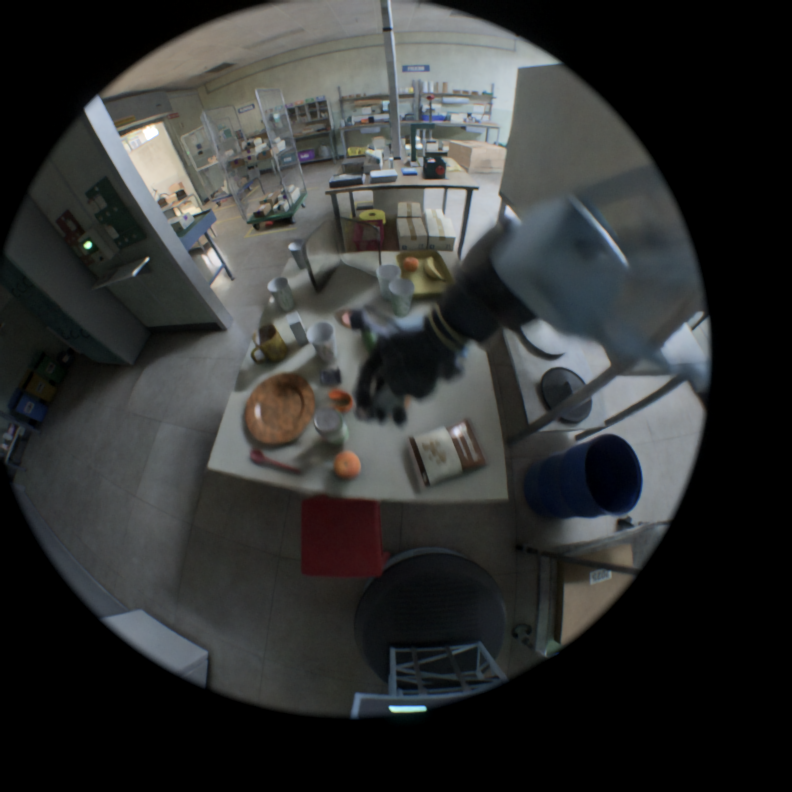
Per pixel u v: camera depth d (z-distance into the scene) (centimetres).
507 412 122.5
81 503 115.8
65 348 225.3
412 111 395.0
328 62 316.9
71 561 83.7
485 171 355.3
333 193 144.9
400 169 157.1
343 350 72.6
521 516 90.6
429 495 46.9
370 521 68.4
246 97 379.5
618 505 52.5
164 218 117.5
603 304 10.0
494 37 213.3
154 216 109.8
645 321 34.0
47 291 105.3
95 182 80.8
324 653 67.0
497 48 230.7
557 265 8.2
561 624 41.4
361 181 139.9
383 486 49.7
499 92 311.1
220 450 59.4
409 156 187.5
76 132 54.1
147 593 82.4
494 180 332.4
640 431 92.9
